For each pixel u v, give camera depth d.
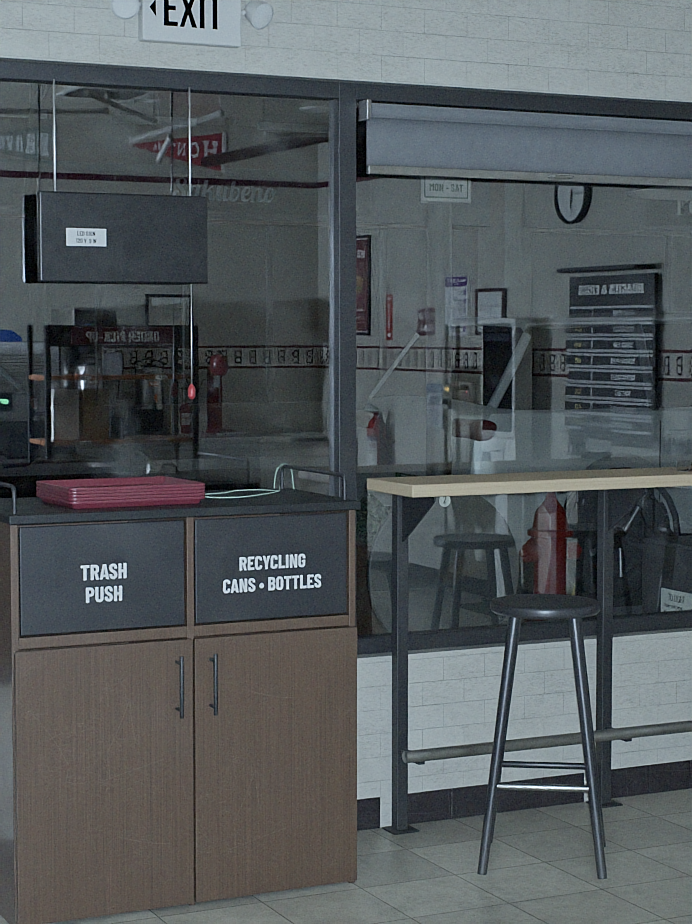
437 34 5.940
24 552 4.940
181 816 5.152
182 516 5.101
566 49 6.149
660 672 6.461
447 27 5.954
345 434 5.952
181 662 5.078
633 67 6.265
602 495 6.243
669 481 6.041
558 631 6.342
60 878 5.012
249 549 5.218
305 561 5.295
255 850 5.255
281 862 5.293
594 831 5.461
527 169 6.154
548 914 5.124
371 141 5.903
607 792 6.311
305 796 5.313
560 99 6.220
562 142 6.206
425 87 5.996
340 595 5.349
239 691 5.205
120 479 5.429
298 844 5.312
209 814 5.188
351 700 5.357
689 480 6.074
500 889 5.354
